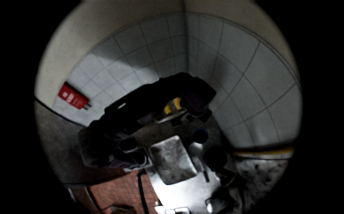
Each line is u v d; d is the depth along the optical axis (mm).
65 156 237
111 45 307
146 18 262
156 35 369
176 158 511
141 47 403
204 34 282
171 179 438
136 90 125
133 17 232
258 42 85
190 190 369
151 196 897
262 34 57
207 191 334
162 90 138
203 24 240
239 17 83
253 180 148
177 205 314
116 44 318
